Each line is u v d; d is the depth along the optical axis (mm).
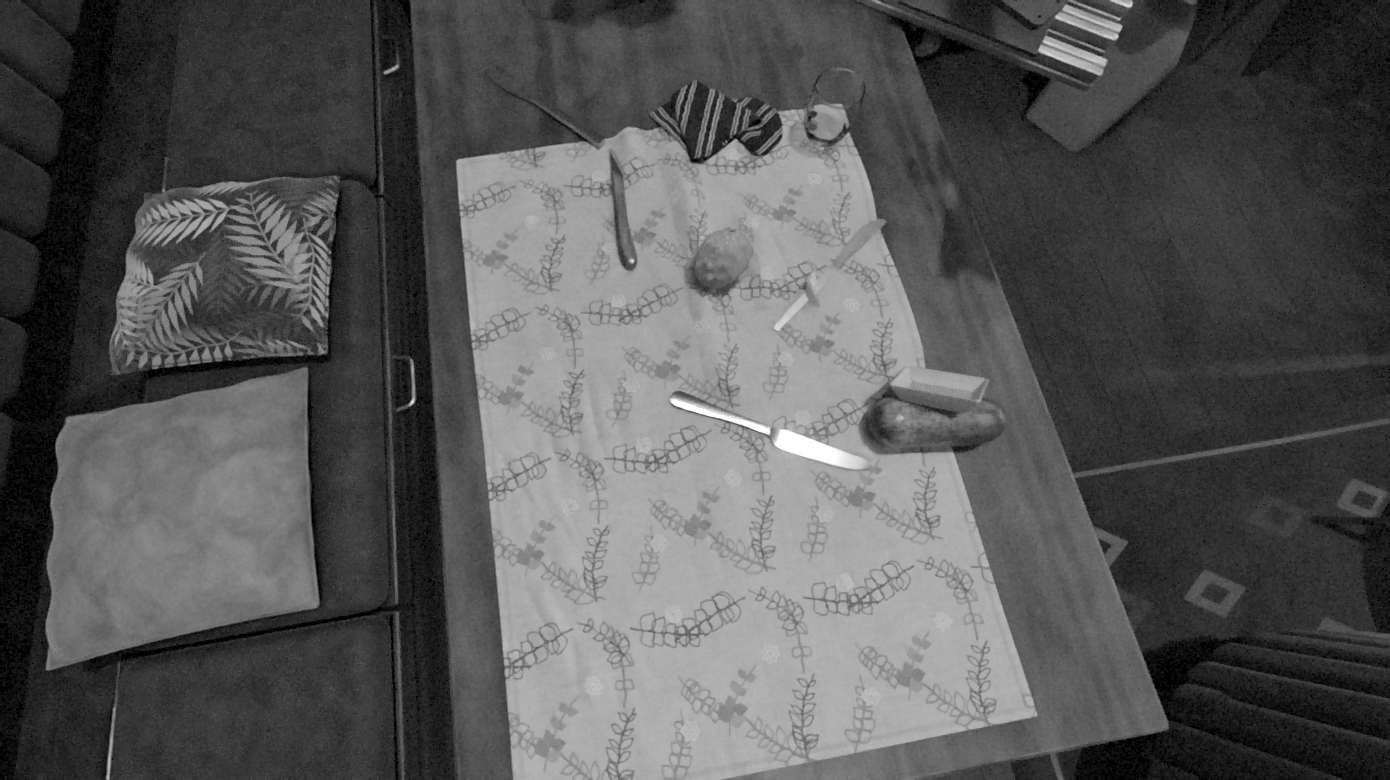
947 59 1720
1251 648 991
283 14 1181
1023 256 1525
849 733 541
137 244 921
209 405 850
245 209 924
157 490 799
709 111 732
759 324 662
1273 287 1495
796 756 535
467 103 758
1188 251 1527
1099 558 586
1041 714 545
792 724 543
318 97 1119
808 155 730
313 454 913
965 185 1591
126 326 886
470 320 666
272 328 896
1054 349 1448
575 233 698
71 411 1023
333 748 793
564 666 559
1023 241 1539
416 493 1141
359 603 855
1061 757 1182
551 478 612
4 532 899
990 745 538
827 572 583
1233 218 1556
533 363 650
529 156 731
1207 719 934
